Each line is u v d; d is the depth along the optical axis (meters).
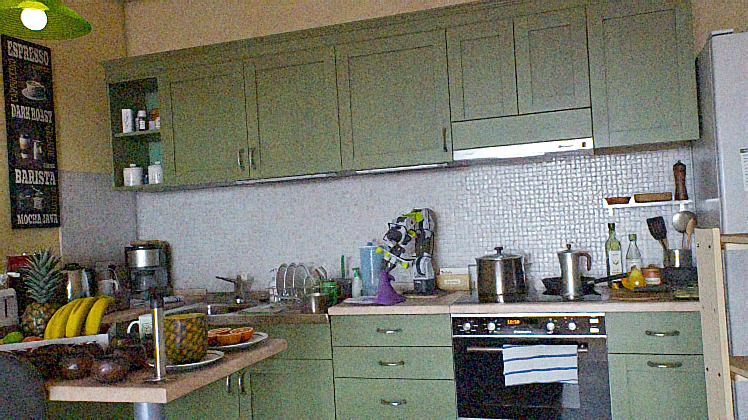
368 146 3.105
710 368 1.498
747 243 1.349
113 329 2.180
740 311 2.327
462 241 3.306
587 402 2.556
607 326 2.532
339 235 3.515
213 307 3.605
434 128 3.004
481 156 2.929
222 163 3.354
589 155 3.114
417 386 2.769
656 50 2.712
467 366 2.702
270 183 3.645
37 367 1.720
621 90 2.753
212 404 3.091
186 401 3.135
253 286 3.679
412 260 3.388
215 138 3.366
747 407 2.322
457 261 3.315
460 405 2.712
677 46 2.680
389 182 3.427
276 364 2.977
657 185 3.023
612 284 2.940
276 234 3.635
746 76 2.320
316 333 2.915
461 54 2.965
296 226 3.596
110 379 1.632
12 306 2.723
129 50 3.942
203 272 3.780
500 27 2.902
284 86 3.243
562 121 2.822
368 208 3.463
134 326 3.175
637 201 2.947
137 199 3.921
